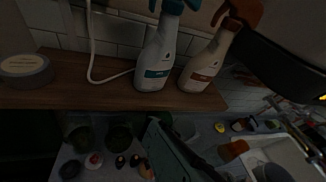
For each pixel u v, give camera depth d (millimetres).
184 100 332
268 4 314
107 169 493
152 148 169
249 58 354
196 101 344
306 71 249
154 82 287
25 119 495
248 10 217
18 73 209
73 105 240
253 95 719
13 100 210
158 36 225
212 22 239
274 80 293
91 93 264
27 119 497
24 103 214
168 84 360
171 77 388
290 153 940
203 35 374
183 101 329
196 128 758
